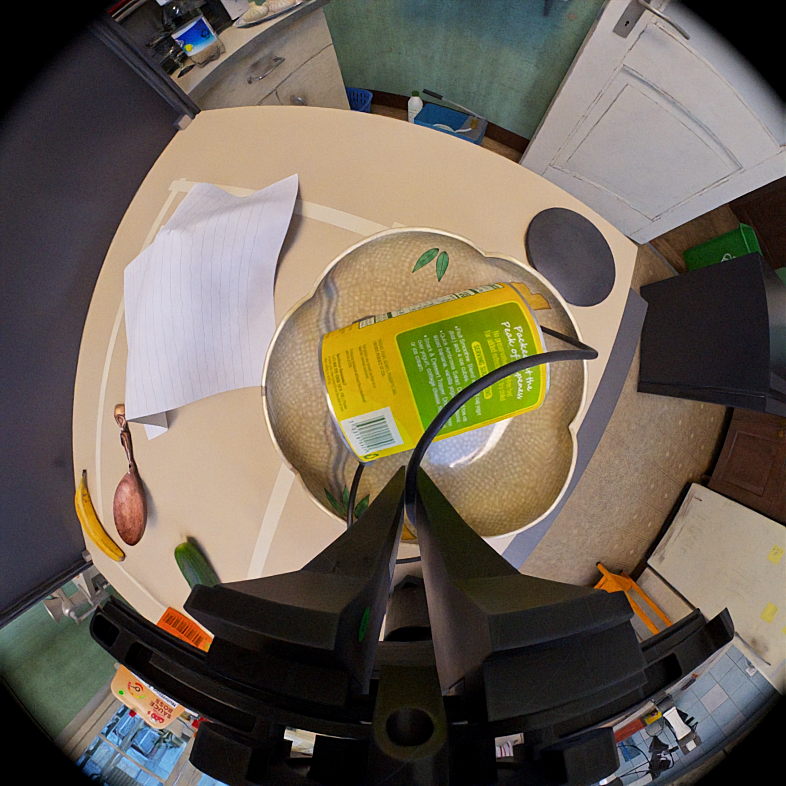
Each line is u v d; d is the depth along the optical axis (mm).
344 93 533
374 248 152
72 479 242
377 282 174
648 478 1057
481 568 53
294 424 176
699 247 749
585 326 191
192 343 156
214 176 190
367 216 191
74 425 234
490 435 194
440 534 66
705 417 997
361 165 185
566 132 523
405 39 450
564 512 1096
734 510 578
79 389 226
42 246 96
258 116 179
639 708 365
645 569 1003
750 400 372
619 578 988
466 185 184
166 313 136
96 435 230
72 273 161
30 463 147
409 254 161
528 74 456
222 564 233
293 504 218
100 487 240
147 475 228
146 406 139
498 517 168
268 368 151
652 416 1024
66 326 182
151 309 131
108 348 216
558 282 180
